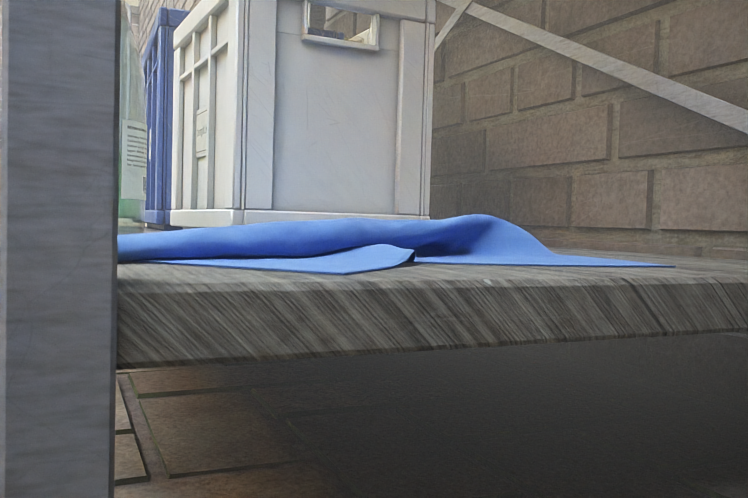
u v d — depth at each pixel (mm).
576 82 823
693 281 348
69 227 221
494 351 882
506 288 299
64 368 222
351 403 612
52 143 218
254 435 522
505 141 944
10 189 214
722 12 637
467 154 1034
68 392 223
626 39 744
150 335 237
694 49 665
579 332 317
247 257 388
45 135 217
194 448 488
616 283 326
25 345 217
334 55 717
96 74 222
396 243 433
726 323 359
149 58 1208
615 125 764
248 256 378
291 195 702
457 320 289
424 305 282
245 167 670
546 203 862
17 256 215
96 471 228
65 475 224
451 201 1070
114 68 225
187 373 711
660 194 706
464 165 1042
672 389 689
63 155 219
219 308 247
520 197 911
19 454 218
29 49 214
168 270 298
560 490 428
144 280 250
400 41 747
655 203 712
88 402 226
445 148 1094
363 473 444
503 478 454
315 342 263
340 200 728
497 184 958
